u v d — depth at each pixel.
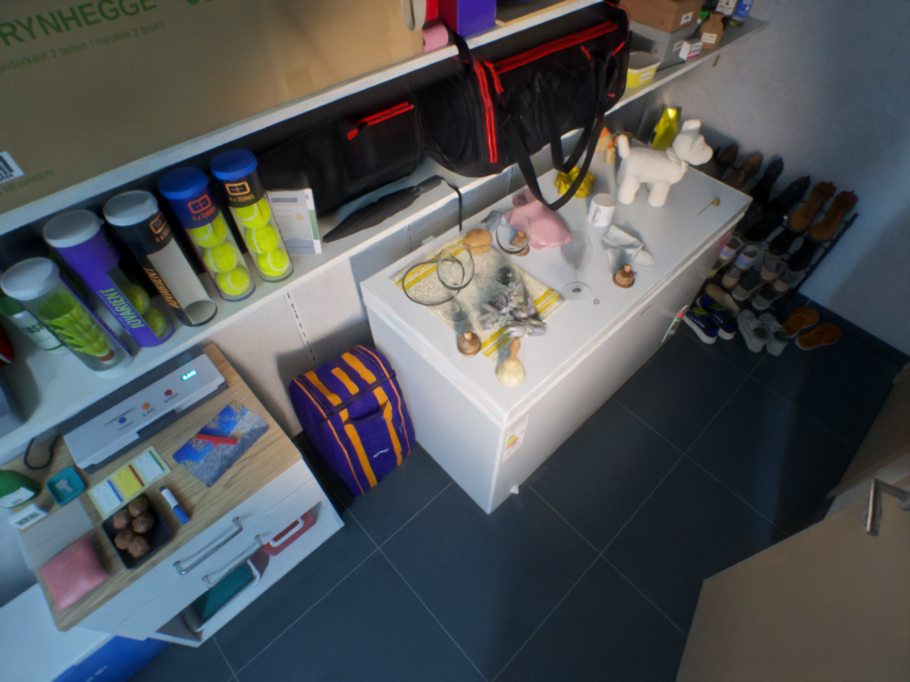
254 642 1.651
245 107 0.778
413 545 1.861
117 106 0.656
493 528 1.907
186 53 0.674
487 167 1.247
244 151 0.864
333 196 1.152
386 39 0.878
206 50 0.689
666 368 2.391
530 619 1.718
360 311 1.861
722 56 2.278
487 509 1.847
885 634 0.833
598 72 1.335
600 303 1.461
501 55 1.154
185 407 1.260
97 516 1.117
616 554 1.858
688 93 2.491
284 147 1.007
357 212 1.140
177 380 1.275
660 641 1.684
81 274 0.772
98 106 0.640
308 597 1.741
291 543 1.753
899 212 2.100
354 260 1.669
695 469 2.076
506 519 1.930
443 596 1.756
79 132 0.641
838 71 1.986
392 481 2.012
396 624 1.698
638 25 1.770
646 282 1.519
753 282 2.617
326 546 1.849
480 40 1.017
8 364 0.909
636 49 1.830
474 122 1.152
